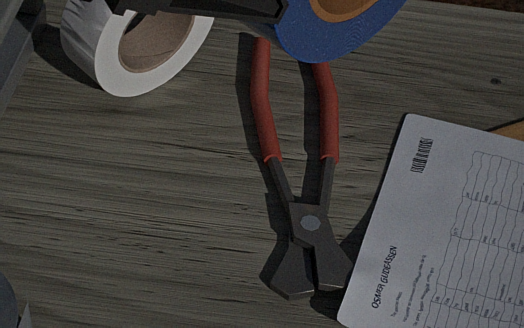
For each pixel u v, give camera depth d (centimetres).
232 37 109.0
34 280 91.3
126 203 96.5
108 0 58.5
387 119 104.0
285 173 99.5
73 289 91.1
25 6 105.3
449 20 112.3
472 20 112.5
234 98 104.4
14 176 97.5
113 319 89.6
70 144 100.0
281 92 105.1
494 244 95.8
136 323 89.6
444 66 108.5
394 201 98.1
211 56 107.3
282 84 105.8
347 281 91.3
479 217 97.4
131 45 104.1
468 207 98.0
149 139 100.9
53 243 93.6
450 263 94.6
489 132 103.3
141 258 93.3
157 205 96.6
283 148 101.2
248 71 106.5
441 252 95.2
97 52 97.1
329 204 96.8
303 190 98.5
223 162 99.8
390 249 94.6
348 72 107.2
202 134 101.6
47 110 102.2
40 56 106.1
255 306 91.2
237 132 101.9
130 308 90.4
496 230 96.7
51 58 106.0
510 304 92.4
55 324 89.0
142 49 103.9
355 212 97.4
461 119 104.5
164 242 94.4
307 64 107.5
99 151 99.7
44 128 100.9
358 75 107.0
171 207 96.6
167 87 104.7
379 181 99.6
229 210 96.7
